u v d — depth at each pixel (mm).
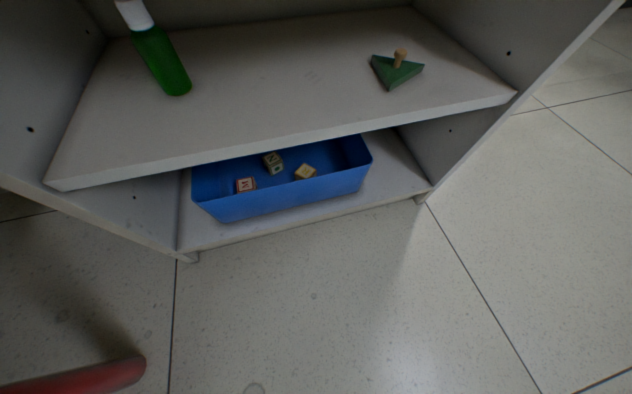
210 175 408
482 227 491
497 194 537
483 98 252
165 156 203
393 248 464
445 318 397
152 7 307
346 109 239
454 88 261
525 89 252
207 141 213
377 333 385
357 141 396
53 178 189
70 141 212
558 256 458
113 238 472
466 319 397
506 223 496
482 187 547
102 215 241
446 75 275
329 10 368
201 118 230
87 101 244
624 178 564
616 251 464
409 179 452
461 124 347
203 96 250
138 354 363
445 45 315
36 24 216
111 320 393
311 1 350
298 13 359
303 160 473
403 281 430
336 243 469
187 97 249
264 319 395
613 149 617
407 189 439
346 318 396
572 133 650
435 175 431
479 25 286
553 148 618
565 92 755
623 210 516
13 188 177
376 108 240
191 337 380
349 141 434
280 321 393
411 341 379
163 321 392
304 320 394
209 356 366
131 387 345
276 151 486
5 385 206
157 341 377
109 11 299
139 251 458
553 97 740
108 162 199
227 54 298
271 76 271
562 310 405
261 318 395
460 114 344
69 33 253
